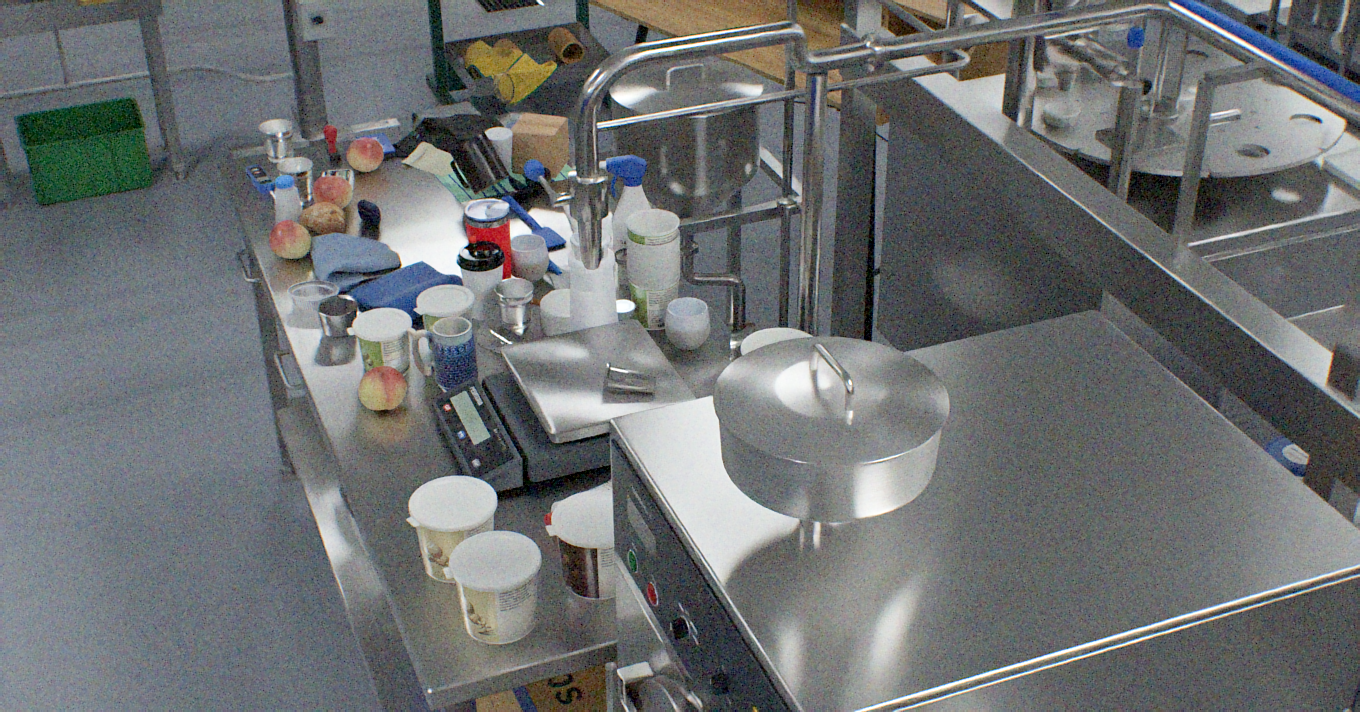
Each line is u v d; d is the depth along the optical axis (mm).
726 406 1888
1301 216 3730
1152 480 2056
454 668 2498
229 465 4447
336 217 3612
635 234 3183
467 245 3302
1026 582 1900
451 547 2614
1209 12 2618
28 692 3740
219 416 4640
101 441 4548
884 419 1851
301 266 3526
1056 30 2928
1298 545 1948
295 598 3993
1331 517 1990
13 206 5708
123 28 7075
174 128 5751
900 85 3551
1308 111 3976
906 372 1935
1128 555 1937
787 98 2885
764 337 2801
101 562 4117
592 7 7197
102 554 4143
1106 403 2197
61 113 5856
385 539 2756
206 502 4313
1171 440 2126
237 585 4036
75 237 5526
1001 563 1929
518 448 2878
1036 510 2010
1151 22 6959
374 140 3874
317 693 3723
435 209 3733
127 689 3743
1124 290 2936
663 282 3227
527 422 2922
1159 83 3766
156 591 4022
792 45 2757
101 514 4278
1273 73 2736
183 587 4033
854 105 3809
